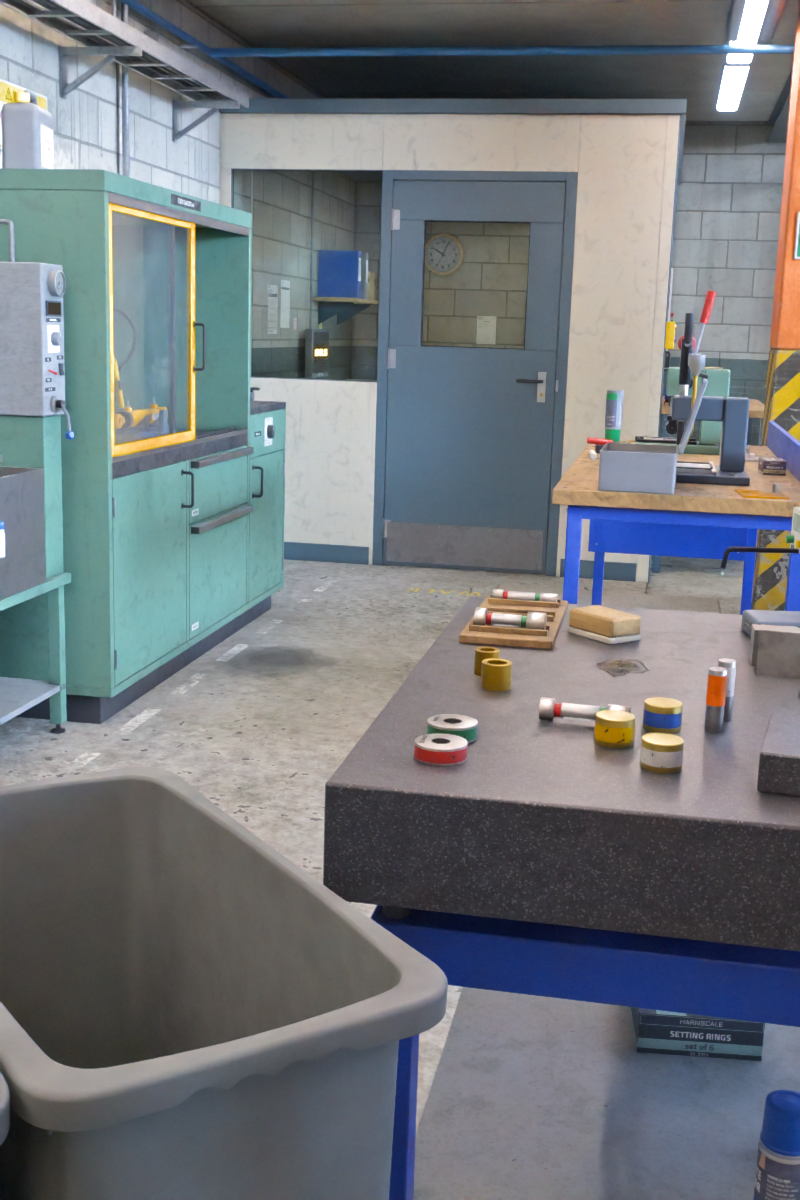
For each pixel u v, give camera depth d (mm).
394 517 7408
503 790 1276
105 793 1221
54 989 1230
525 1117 1693
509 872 1264
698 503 3532
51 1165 773
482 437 7232
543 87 8572
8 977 1204
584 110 6787
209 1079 758
